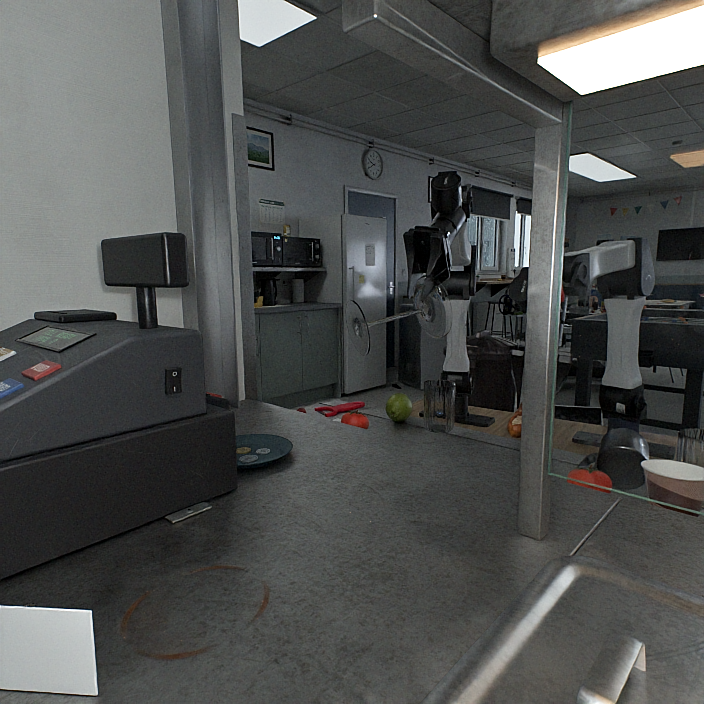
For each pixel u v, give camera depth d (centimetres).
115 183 87.8
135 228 91.0
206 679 34.9
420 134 561.8
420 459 74.9
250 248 109.4
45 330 66.4
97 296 87.3
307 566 47.9
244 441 81.5
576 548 50.8
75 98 82.2
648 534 53.5
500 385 326.1
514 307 691.6
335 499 61.9
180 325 99.2
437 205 96.9
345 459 75.2
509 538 52.6
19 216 78.0
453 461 74.0
